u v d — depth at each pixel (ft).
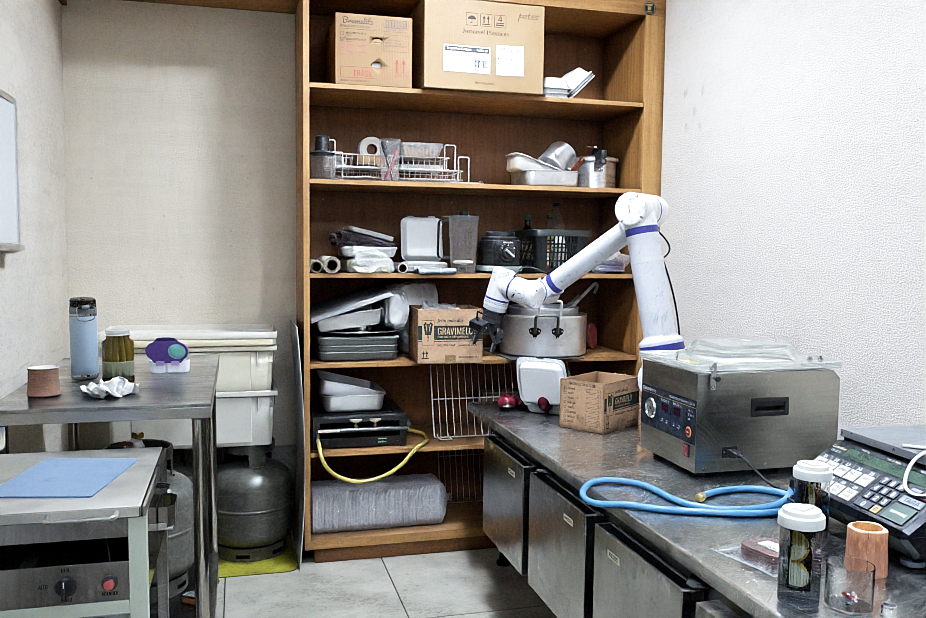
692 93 11.798
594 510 7.648
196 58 12.282
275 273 12.823
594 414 9.960
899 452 6.366
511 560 9.536
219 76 12.385
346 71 11.359
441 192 12.988
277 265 12.822
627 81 13.045
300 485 12.153
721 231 11.125
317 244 12.906
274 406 12.978
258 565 11.716
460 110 13.052
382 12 12.447
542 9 11.838
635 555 6.537
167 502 6.826
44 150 10.658
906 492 5.976
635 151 12.808
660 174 12.675
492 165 13.536
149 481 6.226
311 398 13.069
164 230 12.355
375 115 12.982
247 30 12.437
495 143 13.520
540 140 13.715
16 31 9.332
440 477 13.723
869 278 8.514
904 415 8.078
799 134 9.556
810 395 8.250
